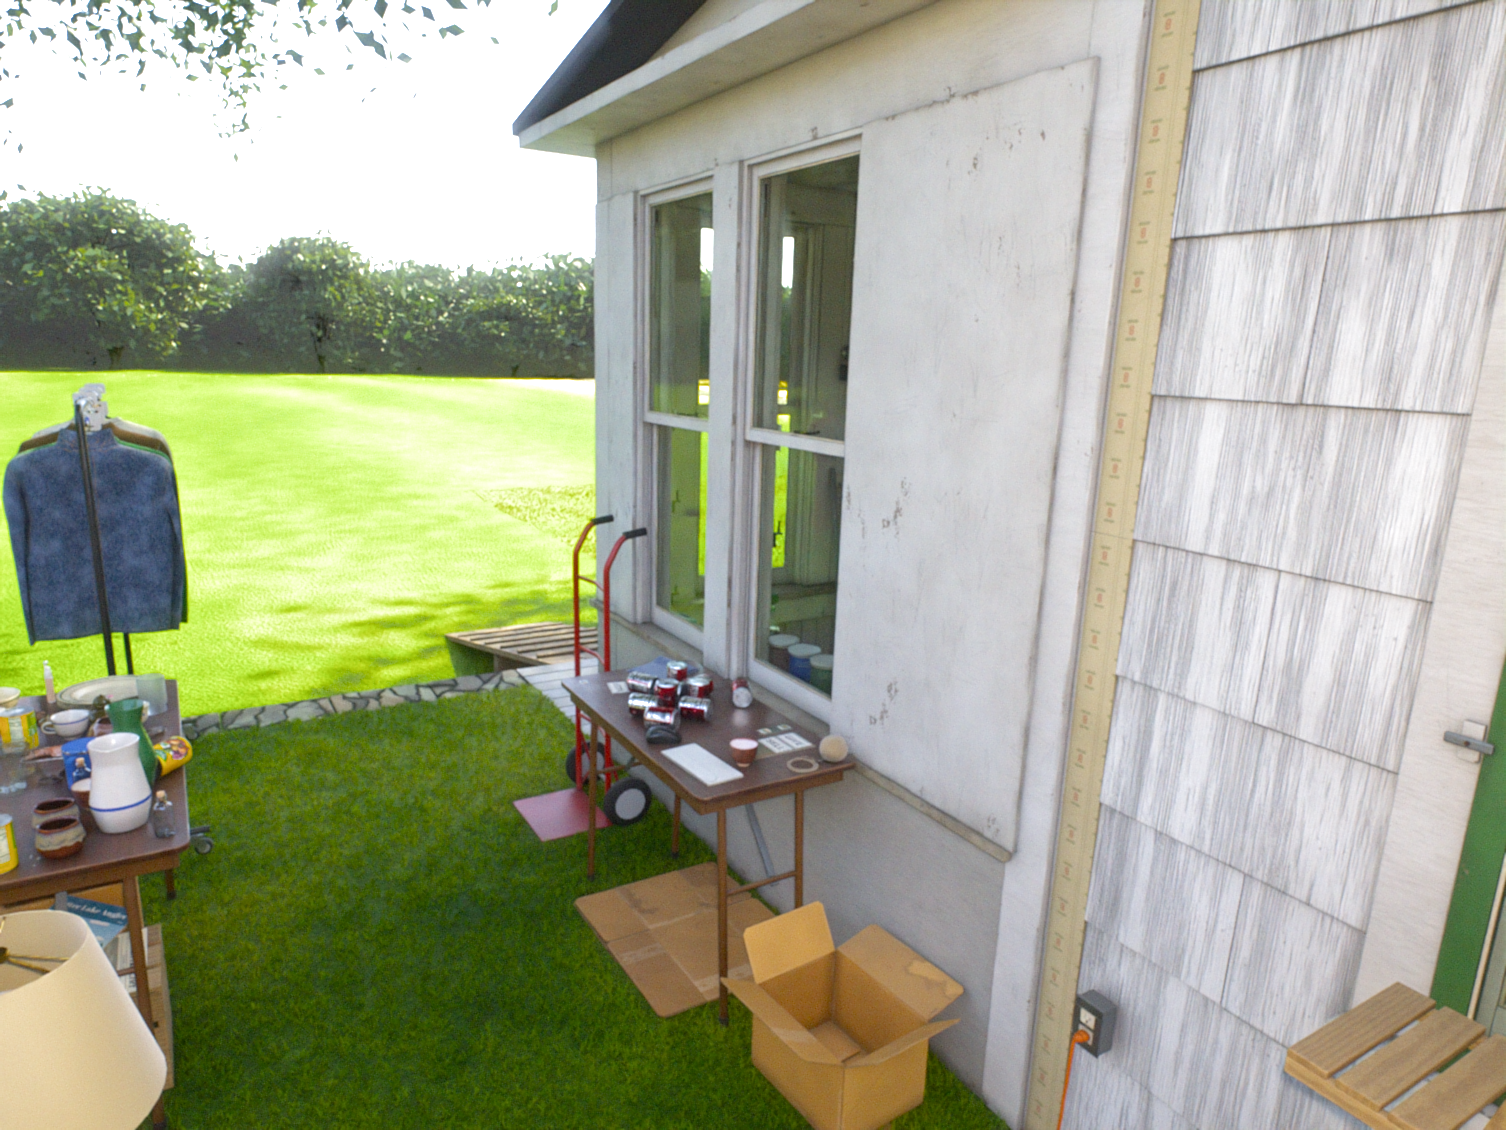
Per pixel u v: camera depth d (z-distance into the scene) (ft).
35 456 10.253
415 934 9.850
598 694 10.067
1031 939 7.272
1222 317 5.616
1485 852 4.609
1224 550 5.726
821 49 8.418
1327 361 5.128
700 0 9.940
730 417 10.292
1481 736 4.579
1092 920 6.851
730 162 9.816
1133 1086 6.714
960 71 7.081
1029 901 7.253
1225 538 5.716
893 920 8.751
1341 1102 3.809
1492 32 4.394
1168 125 5.776
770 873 8.782
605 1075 8.068
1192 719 6.046
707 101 10.201
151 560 10.981
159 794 6.878
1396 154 4.759
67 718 8.639
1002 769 7.302
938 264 7.382
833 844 9.473
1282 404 5.380
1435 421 4.741
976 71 6.949
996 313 6.924
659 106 10.586
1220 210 5.553
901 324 7.810
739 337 10.096
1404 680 4.960
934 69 7.306
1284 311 5.307
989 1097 7.843
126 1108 3.434
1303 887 5.506
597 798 12.959
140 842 6.853
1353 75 4.906
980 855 7.685
